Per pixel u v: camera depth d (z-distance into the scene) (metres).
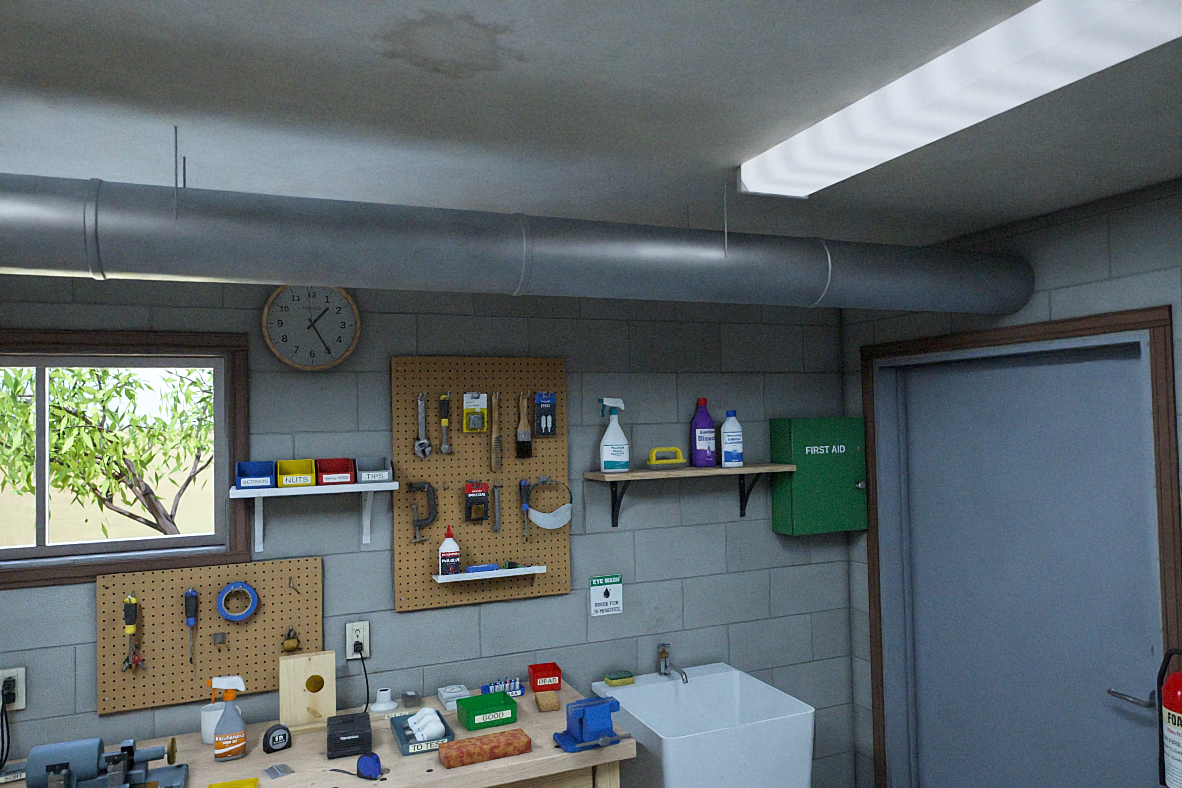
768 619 3.285
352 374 2.691
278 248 1.735
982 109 1.497
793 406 3.372
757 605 3.267
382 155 1.867
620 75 1.462
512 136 1.762
